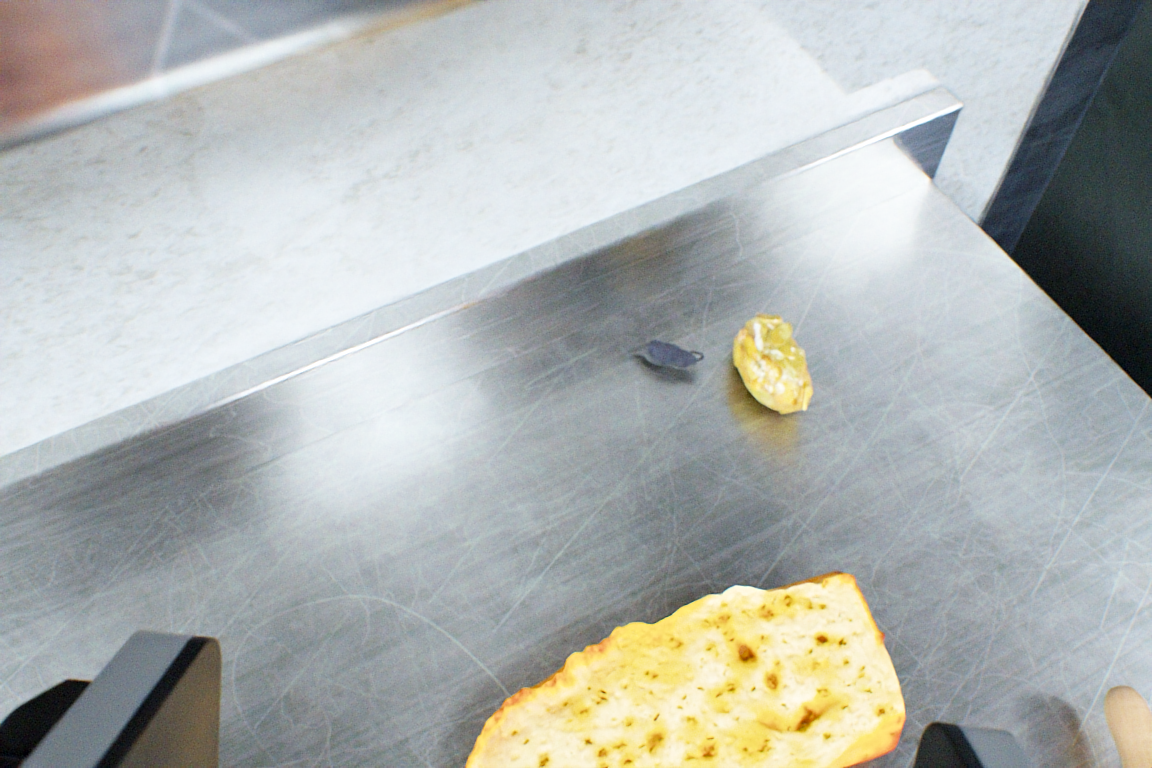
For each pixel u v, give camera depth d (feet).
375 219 1.540
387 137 1.433
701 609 1.498
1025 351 1.893
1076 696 1.543
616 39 1.502
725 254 1.958
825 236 2.044
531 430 1.791
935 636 1.592
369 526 1.687
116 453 1.551
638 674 1.444
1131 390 1.847
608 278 1.830
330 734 1.503
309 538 1.675
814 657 1.463
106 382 1.524
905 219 2.070
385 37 1.309
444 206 1.590
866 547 1.674
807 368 1.868
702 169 1.836
